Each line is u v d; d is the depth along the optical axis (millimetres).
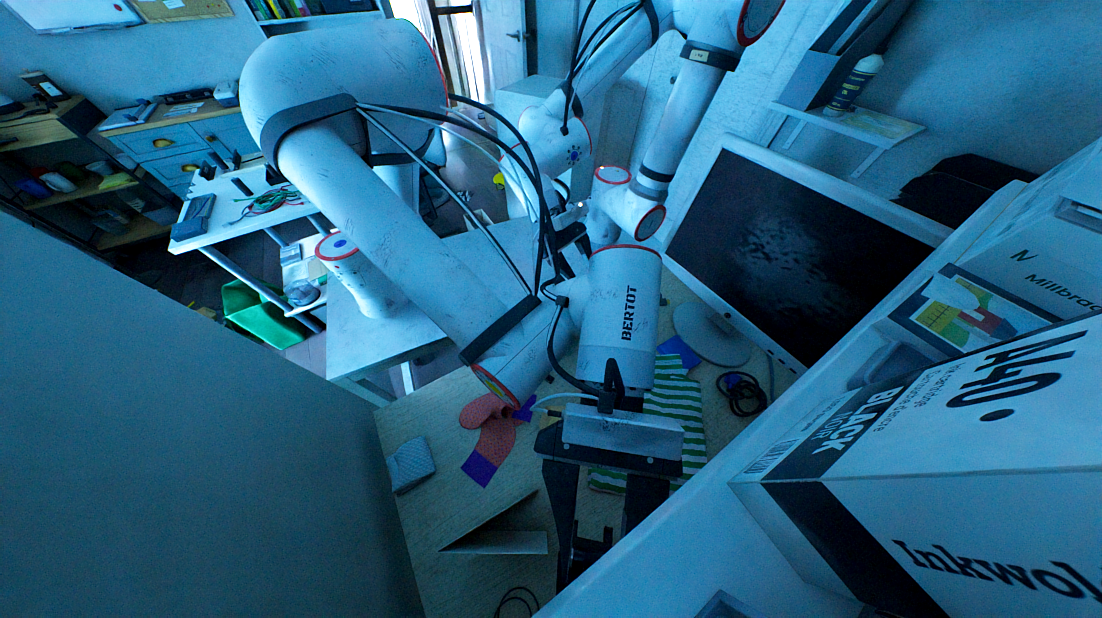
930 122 750
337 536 341
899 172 839
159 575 178
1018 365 68
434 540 429
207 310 1373
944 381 83
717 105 1216
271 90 236
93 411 186
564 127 485
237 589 215
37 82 1355
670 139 579
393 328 716
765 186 438
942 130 739
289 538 279
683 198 1585
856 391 123
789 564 103
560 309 289
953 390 76
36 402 163
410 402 559
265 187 1130
